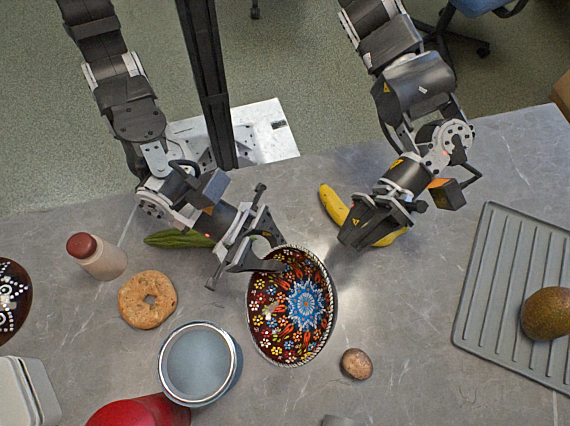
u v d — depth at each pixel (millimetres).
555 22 2032
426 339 588
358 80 1835
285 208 670
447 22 1744
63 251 628
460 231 662
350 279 622
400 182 482
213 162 994
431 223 667
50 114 1706
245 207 520
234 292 609
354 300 609
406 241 652
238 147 1035
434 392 558
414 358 576
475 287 614
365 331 590
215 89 750
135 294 579
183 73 1822
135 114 472
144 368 560
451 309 607
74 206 661
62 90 1762
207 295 606
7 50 1849
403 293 616
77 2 465
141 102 483
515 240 655
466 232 662
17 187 1557
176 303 587
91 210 659
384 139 735
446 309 607
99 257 543
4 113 1701
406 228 646
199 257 630
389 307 606
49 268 616
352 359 542
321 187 659
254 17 1962
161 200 443
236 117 1151
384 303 608
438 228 663
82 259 529
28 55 1840
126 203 666
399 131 515
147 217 656
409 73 496
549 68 1899
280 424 536
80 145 1645
